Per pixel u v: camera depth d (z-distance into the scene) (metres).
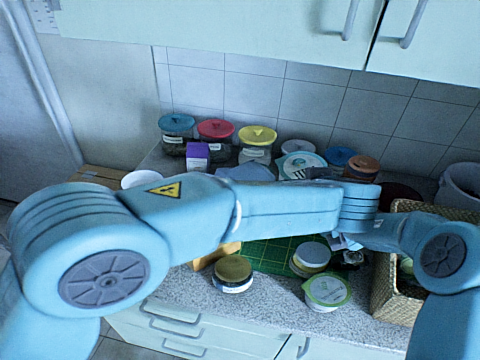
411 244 0.418
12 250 0.233
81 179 1.360
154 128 1.180
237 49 0.542
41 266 0.198
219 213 0.268
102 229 0.211
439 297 0.338
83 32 0.582
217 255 0.780
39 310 0.213
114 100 1.123
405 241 0.430
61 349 0.245
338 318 0.700
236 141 1.126
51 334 0.234
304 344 0.804
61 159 1.564
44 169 1.669
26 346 0.227
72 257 0.205
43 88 1.143
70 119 1.249
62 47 1.002
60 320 0.232
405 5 0.430
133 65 0.996
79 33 0.585
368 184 0.396
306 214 0.337
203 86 0.988
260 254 0.816
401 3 0.430
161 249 0.240
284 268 0.788
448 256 0.340
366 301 0.730
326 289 0.691
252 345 0.919
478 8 0.410
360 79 0.853
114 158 1.366
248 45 0.532
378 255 0.770
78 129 1.282
